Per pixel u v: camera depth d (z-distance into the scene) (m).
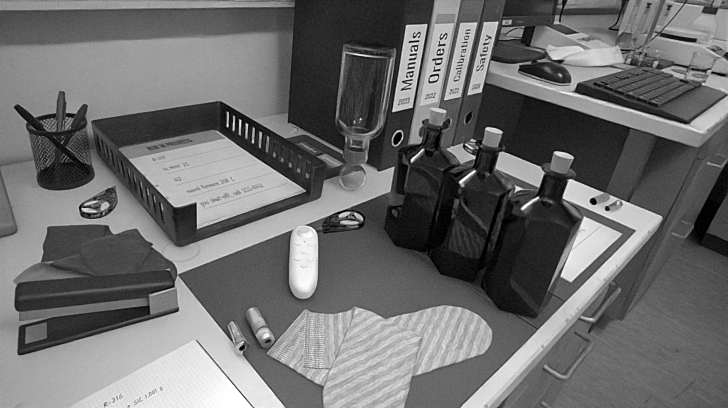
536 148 1.544
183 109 0.887
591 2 1.957
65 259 0.521
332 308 0.514
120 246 0.558
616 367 1.418
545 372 0.773
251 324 0.468
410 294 0.548
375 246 0.631
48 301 0.414
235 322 0.469
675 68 1.306
